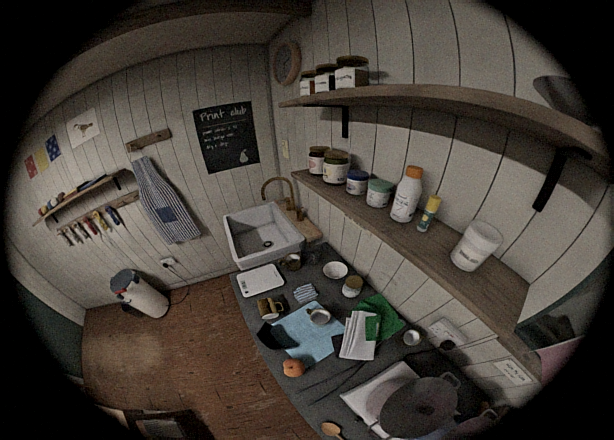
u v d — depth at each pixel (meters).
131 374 0.488
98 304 0.999
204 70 0.660
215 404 0.539
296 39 0.477
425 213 0.328
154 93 0.593
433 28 0.120
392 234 0.356
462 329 0.349
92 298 0.922
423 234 0.348
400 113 0.358
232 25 0.364
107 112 0.462
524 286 0.170
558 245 0.111
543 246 0.145
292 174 0.695
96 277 0.911
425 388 0.200
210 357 0.947
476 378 0.231
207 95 0.794
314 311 0.636
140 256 1.156
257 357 1.013
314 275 0.886
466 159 0.270
